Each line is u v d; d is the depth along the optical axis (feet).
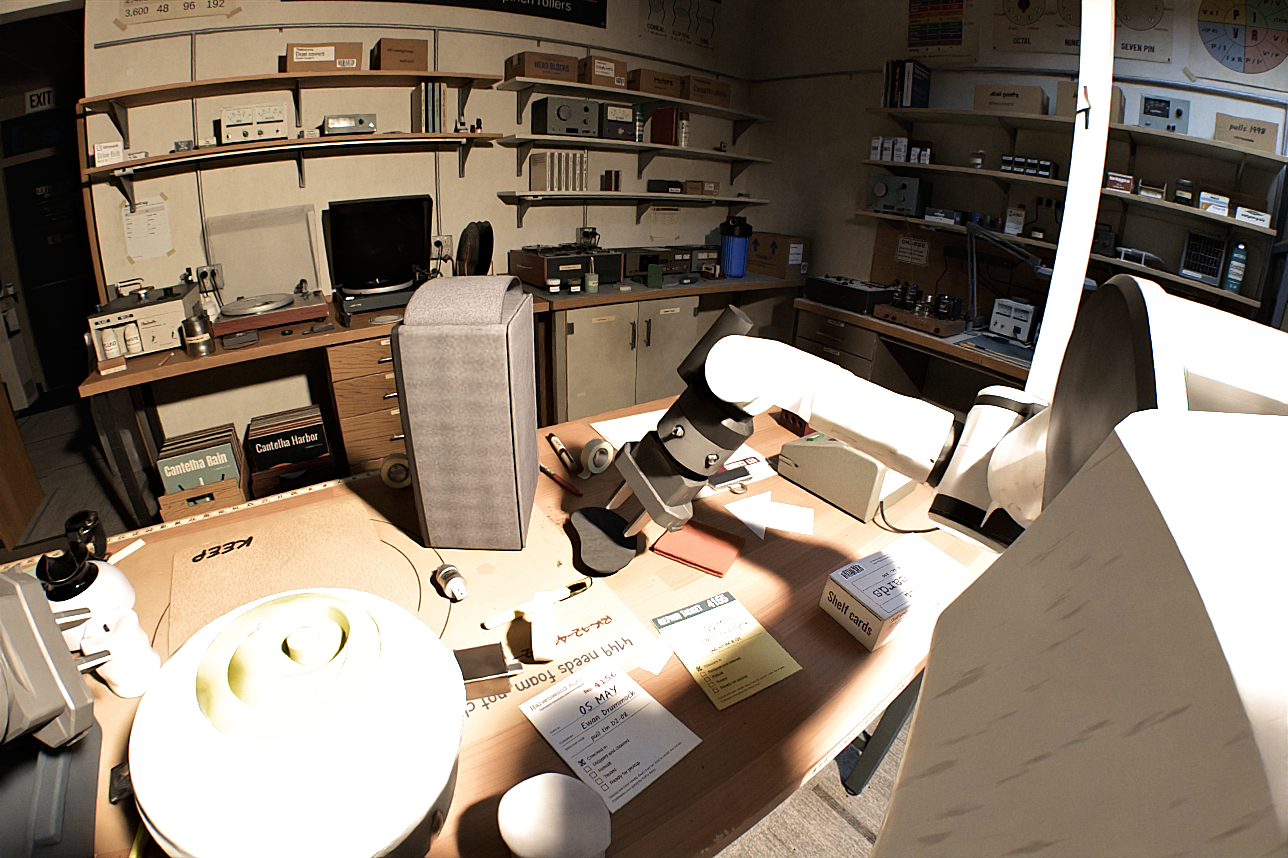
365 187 6.852
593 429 3.375
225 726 0.834
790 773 1.307
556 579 2.078
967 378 7.904
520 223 8.383
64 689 0.666
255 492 5.736
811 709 1.513
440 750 0.913
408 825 0.777
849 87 8.289
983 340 6.240
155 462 6.205
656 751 1.379
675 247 9.862
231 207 5.836
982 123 6.421
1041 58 5.485
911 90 6.747
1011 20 5.608
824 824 3.395
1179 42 3.813
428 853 1.046
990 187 6.802
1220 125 3.471
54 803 0.632
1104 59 1.489
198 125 5.154
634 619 1.891
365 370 5.853
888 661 1.677
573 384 7.683
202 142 4.904
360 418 6.009
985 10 5.869
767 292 11.228
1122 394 0.439
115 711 1.171
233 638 1.053
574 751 1.369
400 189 7.162
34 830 0.552
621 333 7.855
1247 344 0.368
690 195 9.237
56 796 0.650
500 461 2.030
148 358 4.653
